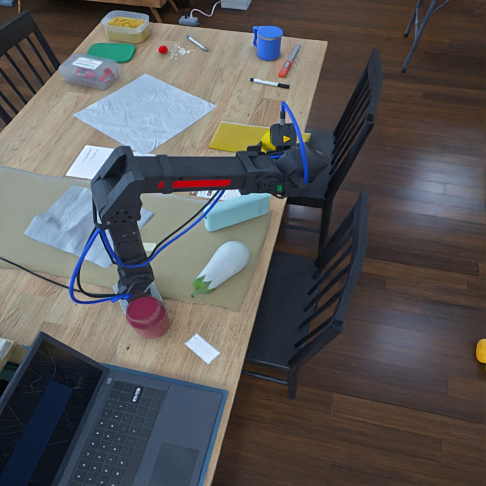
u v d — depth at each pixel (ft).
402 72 9.024
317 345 3.091
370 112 3.914
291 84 4.854
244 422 4.913
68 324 3.112
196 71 5.018
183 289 3.269
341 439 4.800
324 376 5.222
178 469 2.466
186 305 3.199
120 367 2.873
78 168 4.066
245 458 4.691
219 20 10.396
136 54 5.242
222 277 3.169
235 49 5.297
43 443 2.292
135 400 2.696
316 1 10.945
